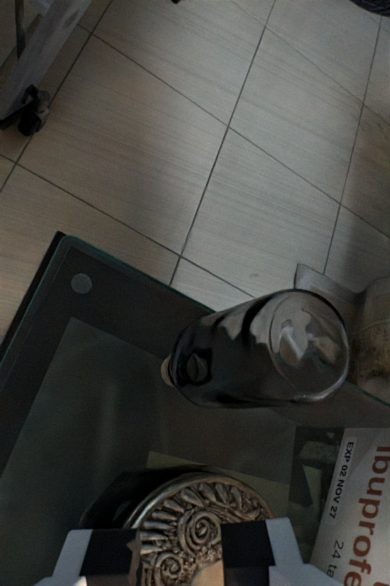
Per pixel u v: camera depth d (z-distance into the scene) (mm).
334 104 1581
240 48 1441
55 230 1065
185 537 185
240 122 1378
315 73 1572
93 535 106
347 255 1460
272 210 1363
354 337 1381
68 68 1164
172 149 1252
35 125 1035
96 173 1139
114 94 1208
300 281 1346
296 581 88
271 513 209
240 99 1397
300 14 1606
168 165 1236
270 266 1318
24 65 904
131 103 1225
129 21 1277
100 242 1107
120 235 1133
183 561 182
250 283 1275
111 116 1190
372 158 1611
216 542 189
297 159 1450
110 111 1192
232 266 1260
